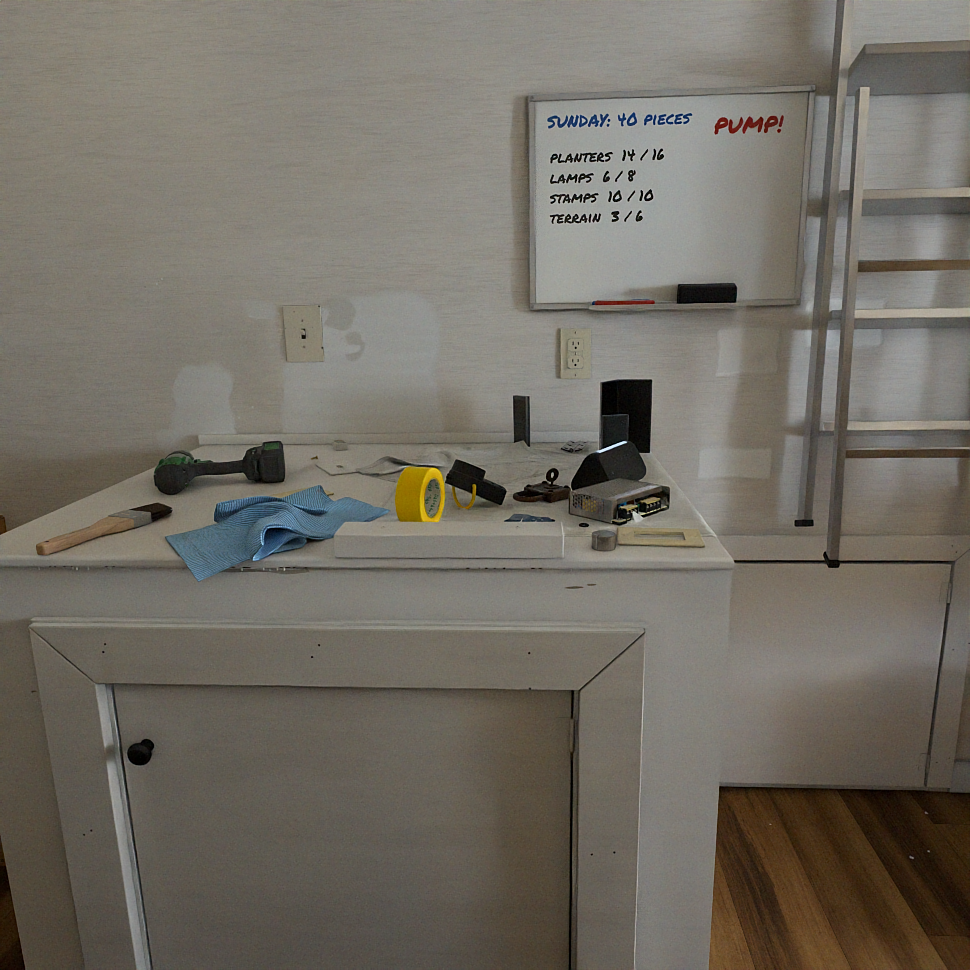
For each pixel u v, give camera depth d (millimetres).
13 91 1741
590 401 1819
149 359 1862
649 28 1632
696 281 1733
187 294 1821
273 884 1169
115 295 1832
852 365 1763
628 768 1059
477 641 1030
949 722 1929
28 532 1170
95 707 1090
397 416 1854
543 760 1093
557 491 1279
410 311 1796
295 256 1785
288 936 1189
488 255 1758
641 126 1667
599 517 1166
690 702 1057
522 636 1025
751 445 1819
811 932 1557
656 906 1135
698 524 1138
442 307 1791
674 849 1111
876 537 1834
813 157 1669
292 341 1826
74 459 1933
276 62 1693
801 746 1968
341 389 1848
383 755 1107
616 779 1064
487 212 1737
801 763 1979
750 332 1759
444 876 1147
